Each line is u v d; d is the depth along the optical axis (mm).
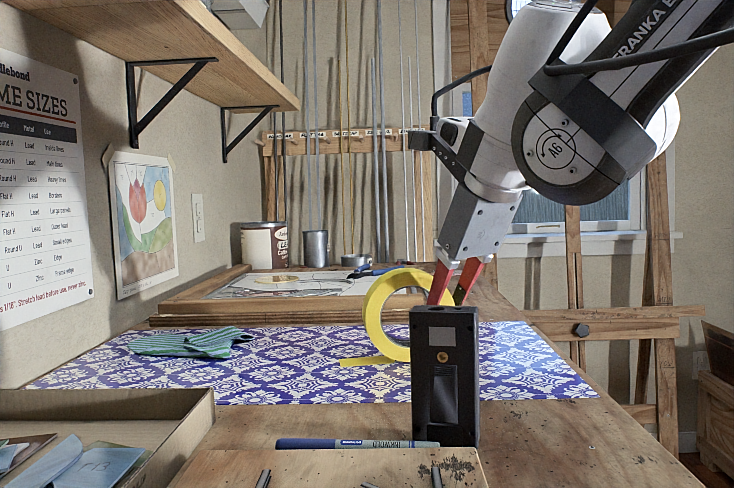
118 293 922
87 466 435
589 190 427
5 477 439
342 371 688
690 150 2138
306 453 435
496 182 568
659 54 308
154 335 889
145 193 1038
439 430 476
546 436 491
